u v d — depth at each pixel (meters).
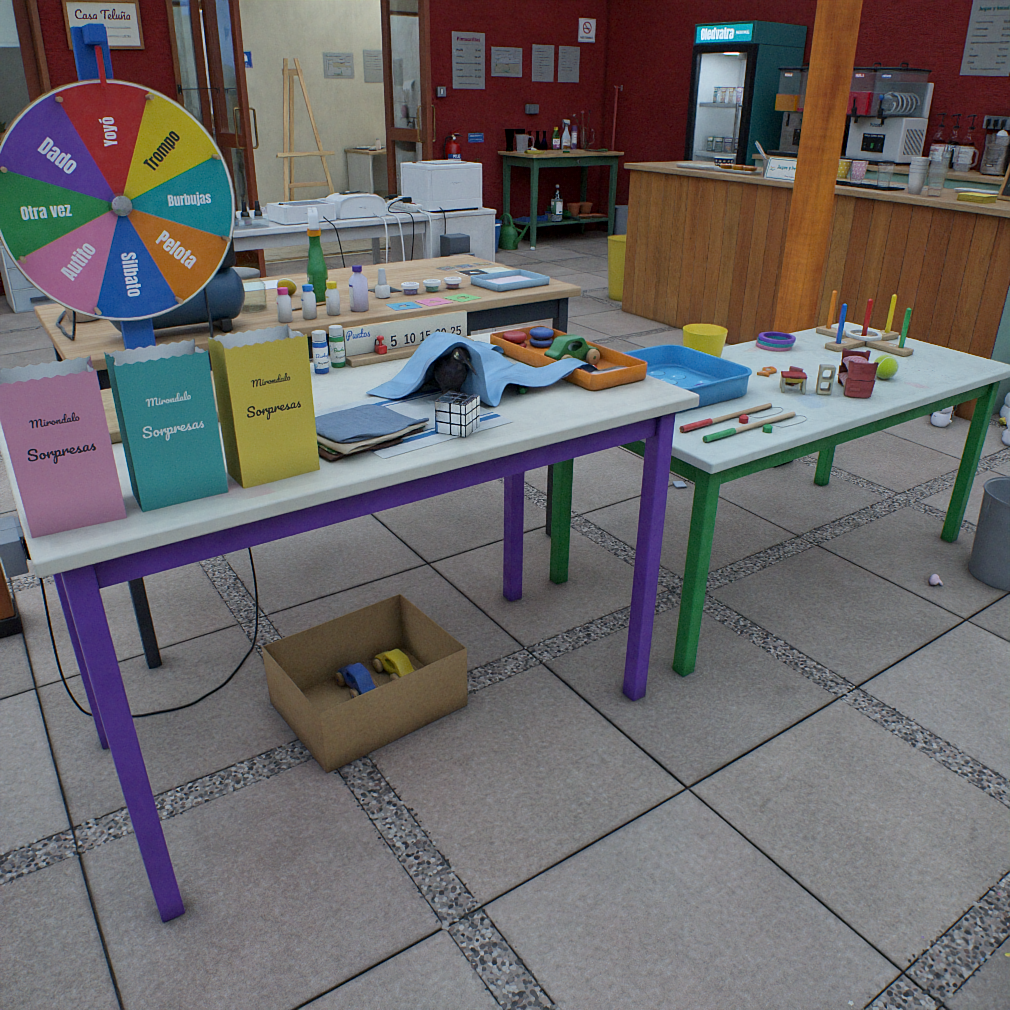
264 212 3.871
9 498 2.820
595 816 1.599
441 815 1.598
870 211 3.735
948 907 1.404
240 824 1.568
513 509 2.148
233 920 1.379
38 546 1.037
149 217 1.344
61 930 1.349
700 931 1.370
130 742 1.205
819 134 2.606
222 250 1.431
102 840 1.525
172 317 1.745
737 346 2.480
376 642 2.020
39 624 2.149
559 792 1.655
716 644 2.105
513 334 1.813
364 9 8.118
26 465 1.018
